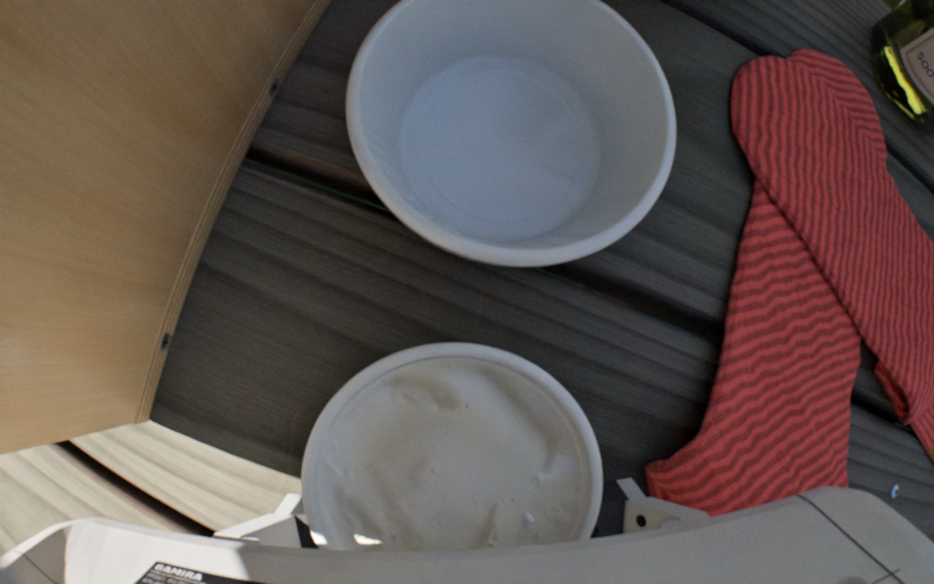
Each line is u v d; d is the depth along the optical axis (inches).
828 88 7.17
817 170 6.94
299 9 6.03
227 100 5.42
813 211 6.84
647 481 6.49
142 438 6.11
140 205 4.51
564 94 6.70
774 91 7.06
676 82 7.19
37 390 3.45
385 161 5.53
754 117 7.02
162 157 4.59
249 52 5.38
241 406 6.29
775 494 5.70
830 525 3.18
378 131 5.60
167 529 6.01
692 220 6.98
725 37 7.39
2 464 5.75
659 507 4.82
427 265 6.64
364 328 6.51
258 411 6.30
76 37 2.58
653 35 7.25
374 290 6.56
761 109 7.03
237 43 5.01
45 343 3.48
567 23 5.83
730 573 2.98
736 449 5.97
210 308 6.38
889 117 7.67
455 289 6.64
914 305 6.77
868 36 7.89
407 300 6.58
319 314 6.48
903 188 7.51
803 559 2.86
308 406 6.36
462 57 6.55
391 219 6.68
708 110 7.19
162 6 3.41
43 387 3.55
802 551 2.97
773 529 3.40
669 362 6.76
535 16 5.90
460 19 5.87
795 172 6.87
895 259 7.00
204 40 4.35
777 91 7.05
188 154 5.09
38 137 2.65
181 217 5.48
